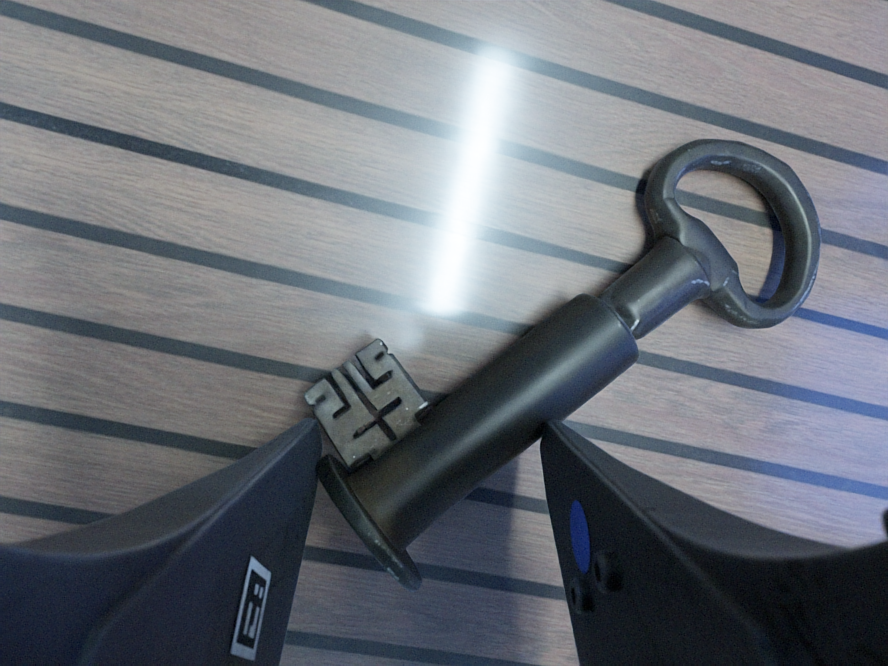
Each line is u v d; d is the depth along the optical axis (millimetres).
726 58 170
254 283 157
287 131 155
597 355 146
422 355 164
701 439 177
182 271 154
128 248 152
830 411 182
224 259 156
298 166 156
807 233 165
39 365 151
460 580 170
